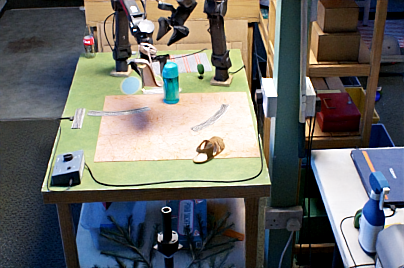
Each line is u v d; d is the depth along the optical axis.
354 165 2.381
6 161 3.783
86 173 2.389
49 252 3.096
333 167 2.372
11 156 3.829
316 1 2.167
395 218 2.111
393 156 2.390
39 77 4.738
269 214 2.558
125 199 2.329
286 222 2.582
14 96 4.484
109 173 2.388
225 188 2.324
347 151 2.464
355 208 2.160
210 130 2.642
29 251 3.102
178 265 2.667
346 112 2.646
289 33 2.214
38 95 4.493
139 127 2.668
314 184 3.240
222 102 2.846
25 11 5.943
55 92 4.529
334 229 2.106
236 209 2.986
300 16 2.185
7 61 4.991
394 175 2.283
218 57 2.900
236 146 2.535
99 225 2.894
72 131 2.650
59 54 5.089
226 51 2.927
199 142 2.563
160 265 2.667
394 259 1.752
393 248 1.782
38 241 3.166
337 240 2.064
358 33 2.446
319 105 2.352
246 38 3.632
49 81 4.679
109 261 2.690
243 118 2.724
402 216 2.119
